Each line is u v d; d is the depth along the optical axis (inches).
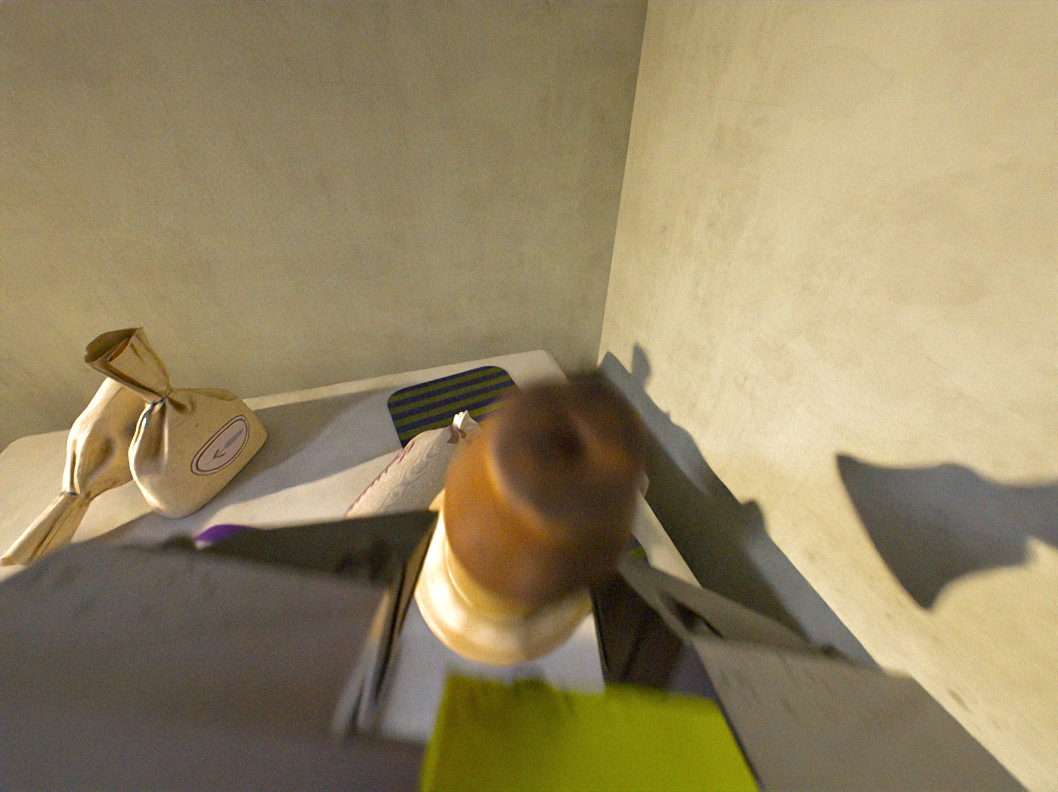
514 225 17.56
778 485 12.87
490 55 13.67
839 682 2.47
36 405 15.63
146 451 11.04
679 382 16.87
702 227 13.85
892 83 8.06
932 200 7.82
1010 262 6.98
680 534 19.17
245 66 11.91
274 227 14.64
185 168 12.86
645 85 15.25
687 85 13.25
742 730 1.99
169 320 15.36
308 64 12.33
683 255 15.07
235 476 13.28
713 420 15.27
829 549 11.54
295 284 16.07
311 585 2.17
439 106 14.07
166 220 13.50
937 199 7.74
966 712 8.99
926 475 8.83
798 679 2.41
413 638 9.68
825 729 2.12
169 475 11.30
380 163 14.52
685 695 2.43
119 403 11.03
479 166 15.66
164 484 11.32
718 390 14.68
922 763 2.07
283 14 11.53
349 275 16.55
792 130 10.19
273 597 2.04
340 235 15.53
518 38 13.64
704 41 12.25
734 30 11.20
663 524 20.57
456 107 14.25
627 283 19.33
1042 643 7.55
